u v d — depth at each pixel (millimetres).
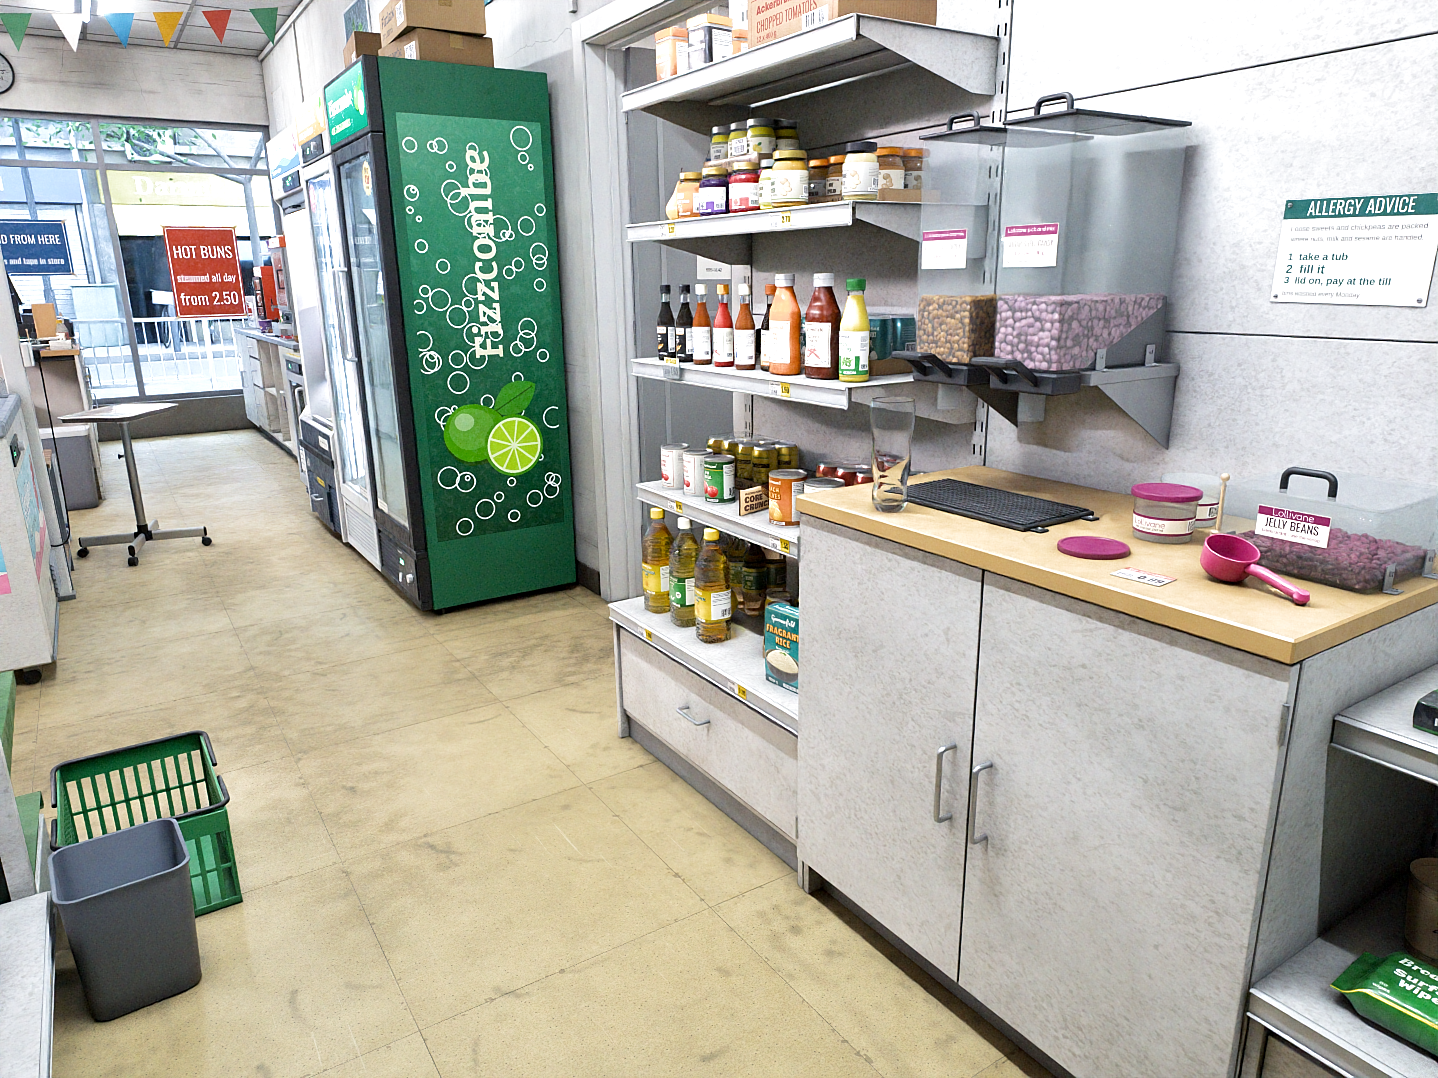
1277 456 1505
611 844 2196
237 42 7507
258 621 3681
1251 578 1256
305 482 5596
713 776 2295
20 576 3007
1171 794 1216
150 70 7609
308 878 2090
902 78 2032
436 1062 1592
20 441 3191
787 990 1739
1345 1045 1089
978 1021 1660
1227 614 1128
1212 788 1167
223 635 3541
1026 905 1459
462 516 3644
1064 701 1335
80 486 5541
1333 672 1115
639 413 3699
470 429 3586
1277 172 1439
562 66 3453
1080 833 1349
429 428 3502
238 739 2732
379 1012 1704
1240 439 1550
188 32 7183
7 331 3671
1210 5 1481
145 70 7592
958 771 1537
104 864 1802
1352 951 1235
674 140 3486
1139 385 1573
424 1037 1645
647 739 2612
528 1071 1571
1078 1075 1425
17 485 2997
